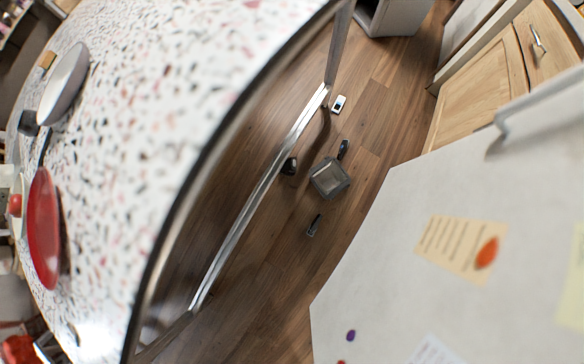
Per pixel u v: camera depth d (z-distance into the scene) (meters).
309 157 0.903
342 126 0.923
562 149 0.085
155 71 0.196
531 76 0.203
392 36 1.022
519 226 0.130
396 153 0.900
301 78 0.967
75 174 0.179
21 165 0.178
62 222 0.167
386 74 0.969
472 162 0.279
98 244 0.163
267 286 0.819
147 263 0.168
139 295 0.167
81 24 0.272
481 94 0.429
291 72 0.974
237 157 0.909
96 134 0.187
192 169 0.186
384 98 0.945
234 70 0.190
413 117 0.928
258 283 0.822
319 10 0.216
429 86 0.917
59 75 0.192
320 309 0.581
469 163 0.287
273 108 0.942
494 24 0.342
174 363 0.726
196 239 0.854
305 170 0.894
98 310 0.147
